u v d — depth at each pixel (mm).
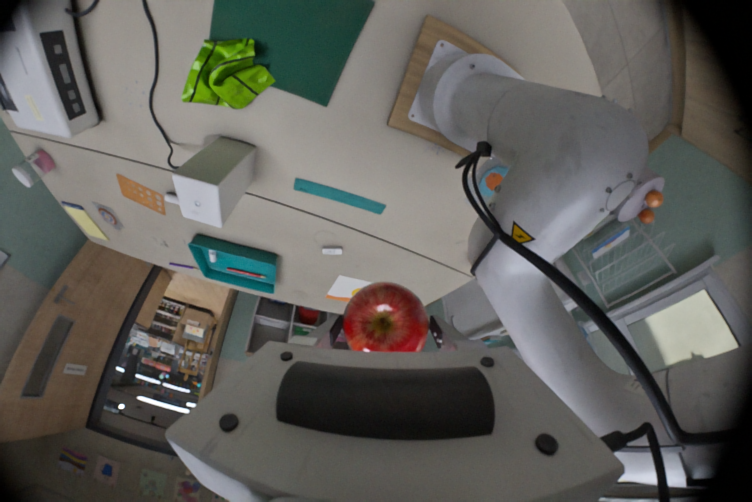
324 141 301
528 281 117
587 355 84
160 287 2064
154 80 160
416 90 217
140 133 228
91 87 122
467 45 152
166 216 425
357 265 621
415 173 349
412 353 80
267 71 190
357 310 139
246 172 304
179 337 2977
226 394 52
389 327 136
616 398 53
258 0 114
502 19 115
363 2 126
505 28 123
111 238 489
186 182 200
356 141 302
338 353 84
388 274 664
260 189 382
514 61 155
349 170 351
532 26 107
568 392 78
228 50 158
